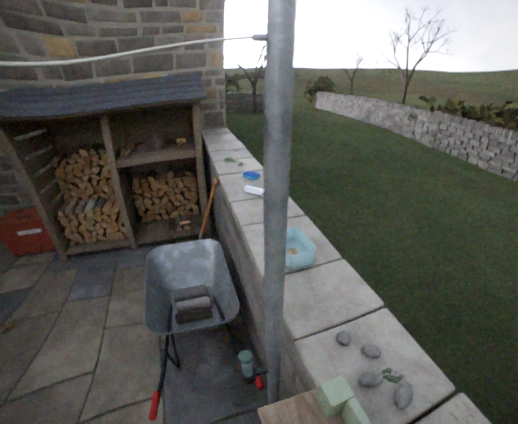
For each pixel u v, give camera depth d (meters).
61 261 2.417
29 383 1.386
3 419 1.249
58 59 2.156
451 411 0.500
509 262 2.716
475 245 3.059
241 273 1.716
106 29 2.200
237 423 1.292
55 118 1.848
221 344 1.818
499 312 2.054
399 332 0.718
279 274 0.514
